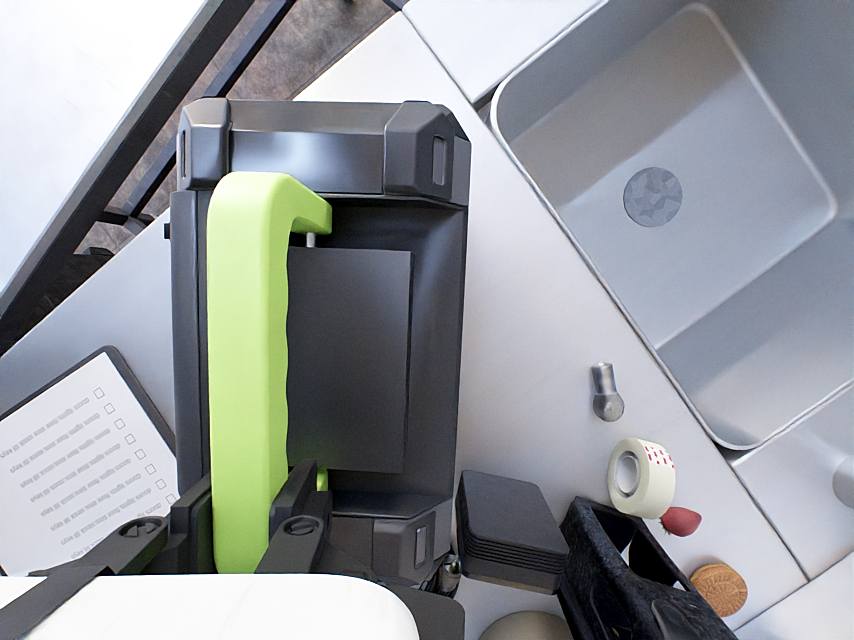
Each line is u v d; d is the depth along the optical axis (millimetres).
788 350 374
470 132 294
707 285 529
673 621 194
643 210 521
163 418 325
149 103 366
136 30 343
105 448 326
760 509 319
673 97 505
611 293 303
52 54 347
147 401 322
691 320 534
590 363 309
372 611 65
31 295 406
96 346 322
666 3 411
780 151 507
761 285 499
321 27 1136
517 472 320
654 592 223
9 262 369
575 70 403
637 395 310
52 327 322
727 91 502
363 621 62
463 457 321
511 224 300
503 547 239
